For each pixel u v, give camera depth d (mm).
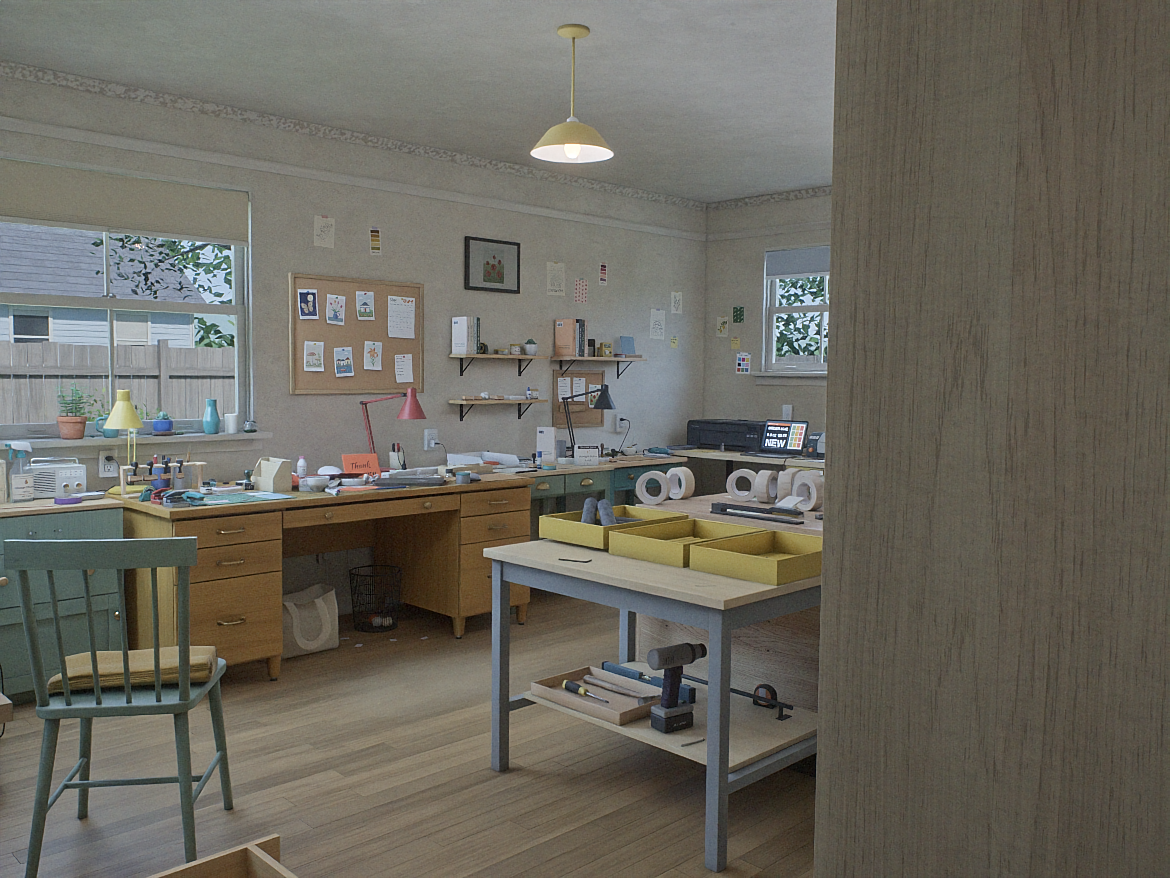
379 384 5273
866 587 563
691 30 3511
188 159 4512
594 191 6333
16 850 2630
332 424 5102
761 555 3073
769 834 2768
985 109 505
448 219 5545
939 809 537
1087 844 483
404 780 3105
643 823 2827
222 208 4624
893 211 543
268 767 3195
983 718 517
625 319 6599
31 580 3718
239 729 3529
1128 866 470
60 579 3789
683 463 7103
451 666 4307
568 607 5410
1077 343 477
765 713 3053
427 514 4866
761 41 3619
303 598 4560
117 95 4271
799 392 6637
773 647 3243
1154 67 449
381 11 3358
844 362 568
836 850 584
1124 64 458
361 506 4290
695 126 4876
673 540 3231
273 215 4815
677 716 2892
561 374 6200
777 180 6214
